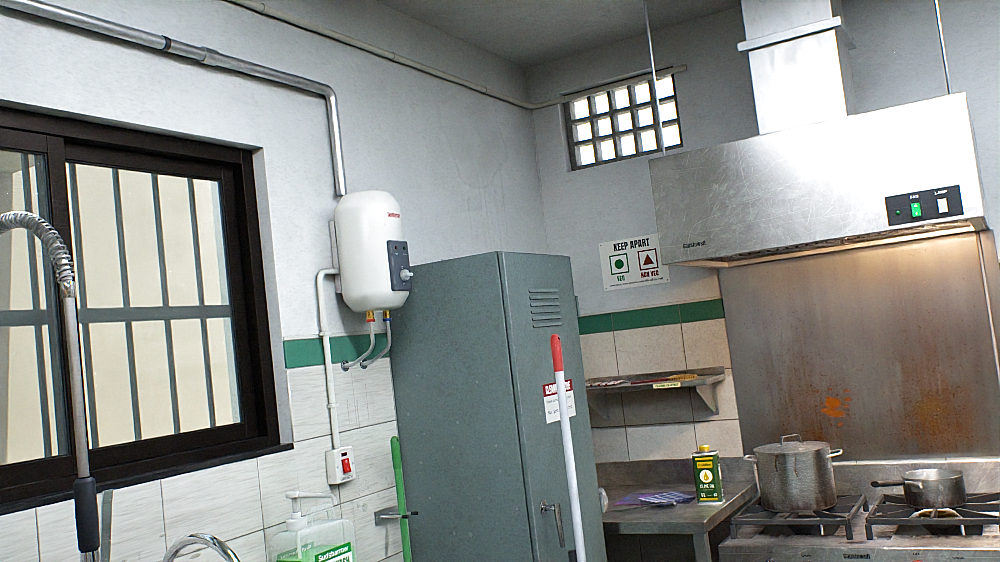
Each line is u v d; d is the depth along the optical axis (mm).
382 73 3056
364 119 2932
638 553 3748
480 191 3525
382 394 2807
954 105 2535
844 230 2682
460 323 2729
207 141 2380
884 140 2627
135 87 2156
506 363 2648
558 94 3967
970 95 3142
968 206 2517
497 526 2662
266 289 2500
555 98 3956
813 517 3049
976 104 3133
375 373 2792
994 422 3093
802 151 2743
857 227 2664
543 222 3972
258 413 2452
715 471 3155
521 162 3866
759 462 3052
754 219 2816
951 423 3159
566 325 2963
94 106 2049
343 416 2634
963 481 2804
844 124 2683
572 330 2997
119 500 1960
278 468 2382
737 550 2890
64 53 2001
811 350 3398
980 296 3115
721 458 3547
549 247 3969
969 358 3132
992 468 3046
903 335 3238
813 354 3394
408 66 3201
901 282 3242
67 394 1949
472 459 2706
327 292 2658
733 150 2850
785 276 3447
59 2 2007
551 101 3937
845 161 2681
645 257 3740
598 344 3842
